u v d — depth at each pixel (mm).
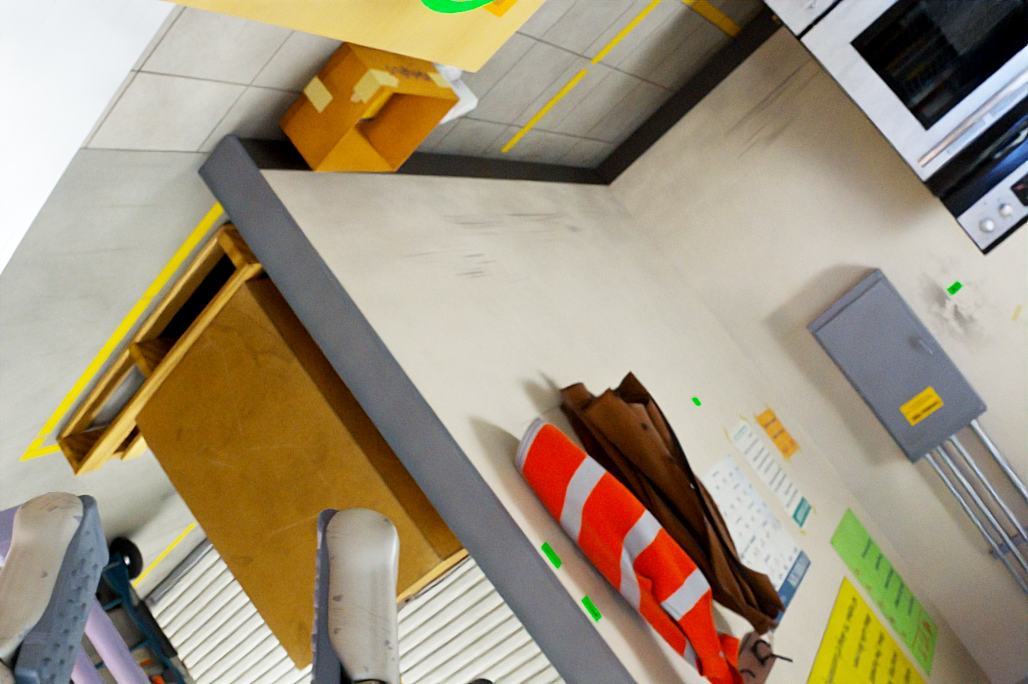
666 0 3179
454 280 2603
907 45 3428
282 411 2609
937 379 3727
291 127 2299
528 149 3589
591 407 2430
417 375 2168
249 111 2190
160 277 2579
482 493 2046
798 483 3602
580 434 2526
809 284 4002
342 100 2222
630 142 4240
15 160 611
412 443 2102
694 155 4132
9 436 2754
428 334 2319
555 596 2007
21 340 2351
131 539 4562
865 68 3015
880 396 3834
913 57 3398
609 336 3151
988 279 3688
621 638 2075
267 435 2651
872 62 3005
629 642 2087
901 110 2987
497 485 2115
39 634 136
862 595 3349
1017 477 3691
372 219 2489
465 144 3175
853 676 2828
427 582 2993
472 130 3113
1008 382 3706
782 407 4083
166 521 4703
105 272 2361
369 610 148
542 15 2716
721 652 2078
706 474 2999
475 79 2806
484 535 2058
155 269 2524
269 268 2202
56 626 140
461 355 2369
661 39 3467
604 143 4106
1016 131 2971
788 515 3306
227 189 2225
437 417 2093
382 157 2580
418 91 2296
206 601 5657
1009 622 3814
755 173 4032
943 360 3709
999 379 3720
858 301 3823
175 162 2162
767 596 2411
